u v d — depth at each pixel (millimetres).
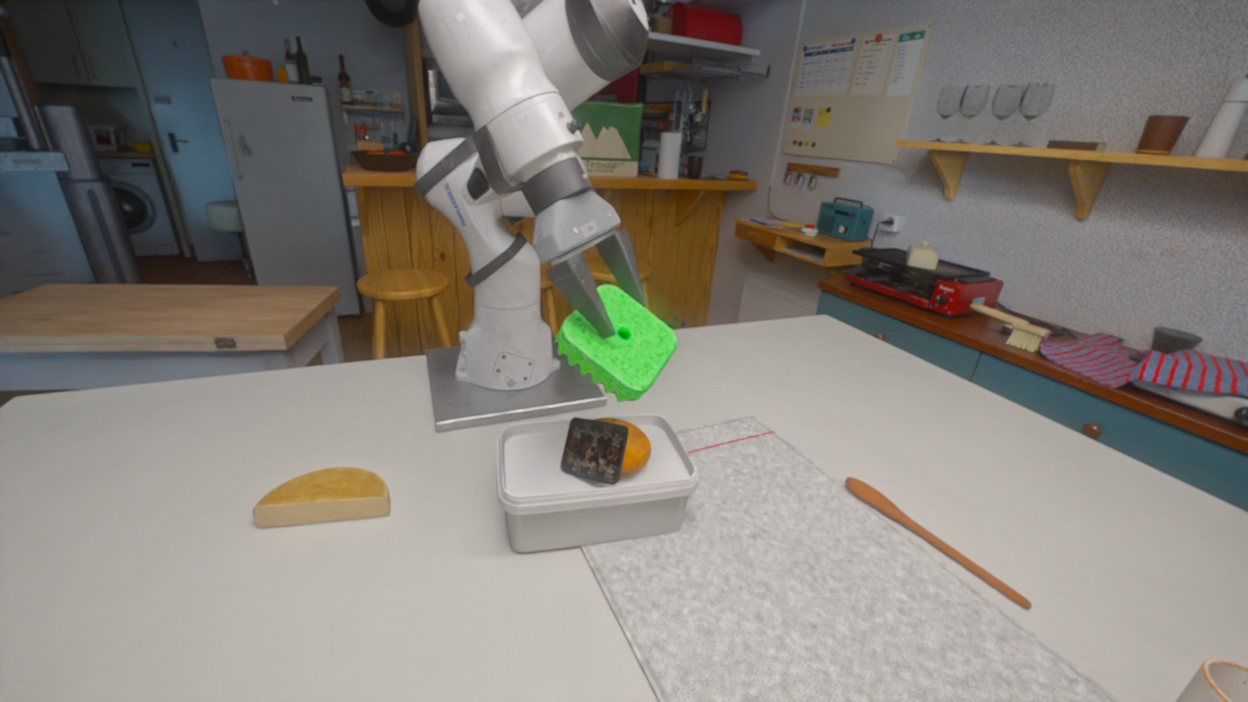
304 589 484
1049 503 675
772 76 2463
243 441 691
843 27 2077
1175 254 1292
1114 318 1419
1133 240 1361
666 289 2985
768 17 2437
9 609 444
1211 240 1231
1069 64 1436
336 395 818
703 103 2731
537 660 435
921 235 1895
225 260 4524
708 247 2996
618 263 526
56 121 2535
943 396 952
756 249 2725
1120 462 779
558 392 838
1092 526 638
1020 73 1545
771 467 706
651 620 473
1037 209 1552
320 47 3251
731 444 752
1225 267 1216
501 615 473
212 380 837
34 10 3721
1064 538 615
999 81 1599
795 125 2361
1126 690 440
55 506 560
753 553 557
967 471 732
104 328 1319
